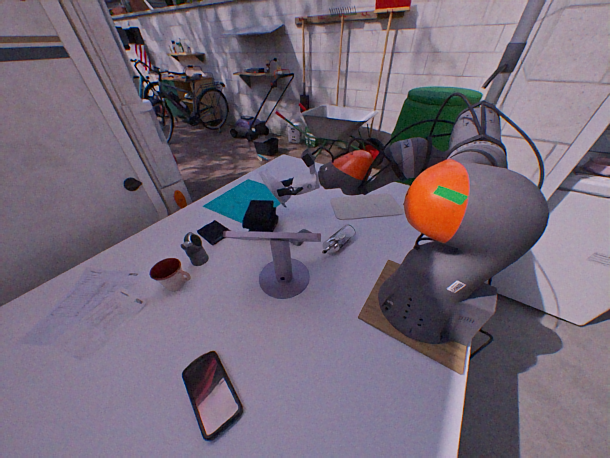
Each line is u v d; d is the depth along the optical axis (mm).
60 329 678
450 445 465
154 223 1170
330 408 517
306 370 577
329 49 2988
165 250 926
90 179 898
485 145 544
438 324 577
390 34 2556
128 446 477
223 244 945
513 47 1314
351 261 855
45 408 531
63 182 837
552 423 1024
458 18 2203
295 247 920
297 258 873
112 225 1018
